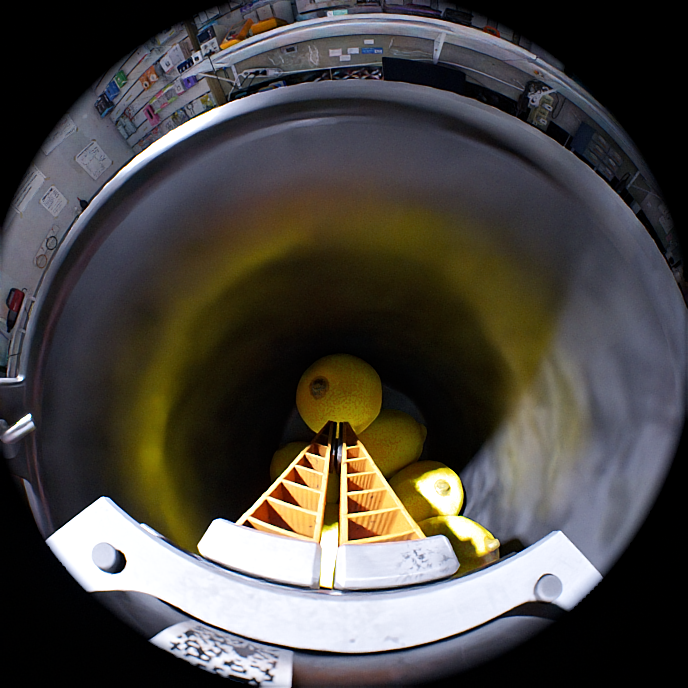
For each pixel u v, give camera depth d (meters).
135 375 0.067
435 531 0.074
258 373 0.154
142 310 0.060
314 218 0.068
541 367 0.072
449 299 0.095
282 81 0.394
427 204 0.058
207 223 0.056
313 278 0.099
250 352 0.131
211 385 0.119
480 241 0.061
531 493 0.067
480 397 0.128
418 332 0.134
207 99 0.388
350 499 0.052
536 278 0.054
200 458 0.114
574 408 0.053
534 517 0.054
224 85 0.364
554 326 0.057
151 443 0.077
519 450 0.090
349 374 0.133
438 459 0.196
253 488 0.158
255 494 0.155
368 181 0.055
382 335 0.154
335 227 0.073
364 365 0.147
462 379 0.140
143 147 0.542
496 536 0.070
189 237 0.056
